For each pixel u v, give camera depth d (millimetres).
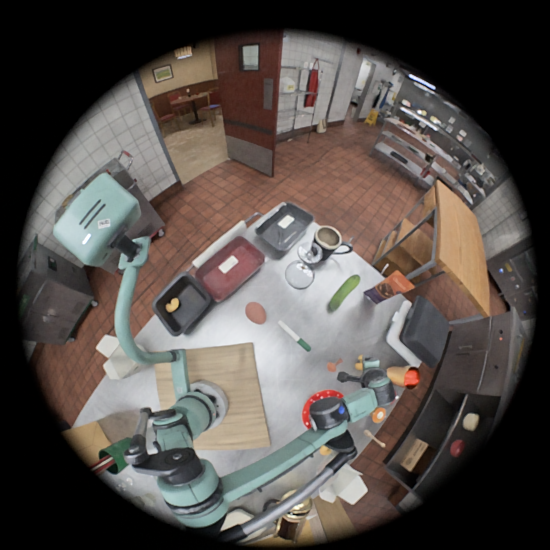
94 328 1184
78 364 1011
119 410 363
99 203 102
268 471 116
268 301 547
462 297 1602
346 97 2397
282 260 601
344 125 3259
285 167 2119
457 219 666
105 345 332
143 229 1292
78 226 91
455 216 674
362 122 3717
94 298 1292
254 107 1195
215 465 345
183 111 3214
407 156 3026
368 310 556
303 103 1995
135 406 382
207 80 2724
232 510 269
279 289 563
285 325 507
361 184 2131
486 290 502
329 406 191
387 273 1535
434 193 819
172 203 1778
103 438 285
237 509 268
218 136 2508
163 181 1574
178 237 1602
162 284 1415
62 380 882
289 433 406
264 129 1391
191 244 1578
